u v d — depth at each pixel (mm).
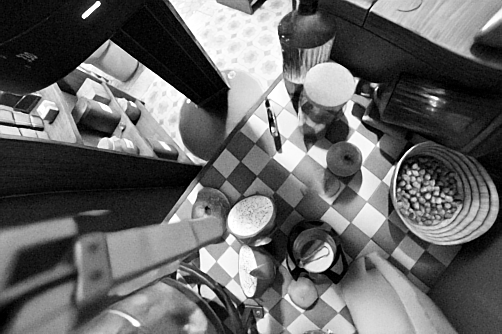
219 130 873
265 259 250
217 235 137
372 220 275
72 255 60
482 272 201
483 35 148
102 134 821
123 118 836
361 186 290
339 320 254
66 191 433
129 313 154
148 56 524
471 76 173
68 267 51
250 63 1204
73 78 820
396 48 220
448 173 236
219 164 356
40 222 340
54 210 377
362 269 233
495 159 233
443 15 176
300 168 319
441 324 134
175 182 975
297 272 254
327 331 243
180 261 275
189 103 950
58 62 210
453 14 173
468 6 171
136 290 118
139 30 429
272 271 247
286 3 1251
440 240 201
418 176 245
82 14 179
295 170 320
